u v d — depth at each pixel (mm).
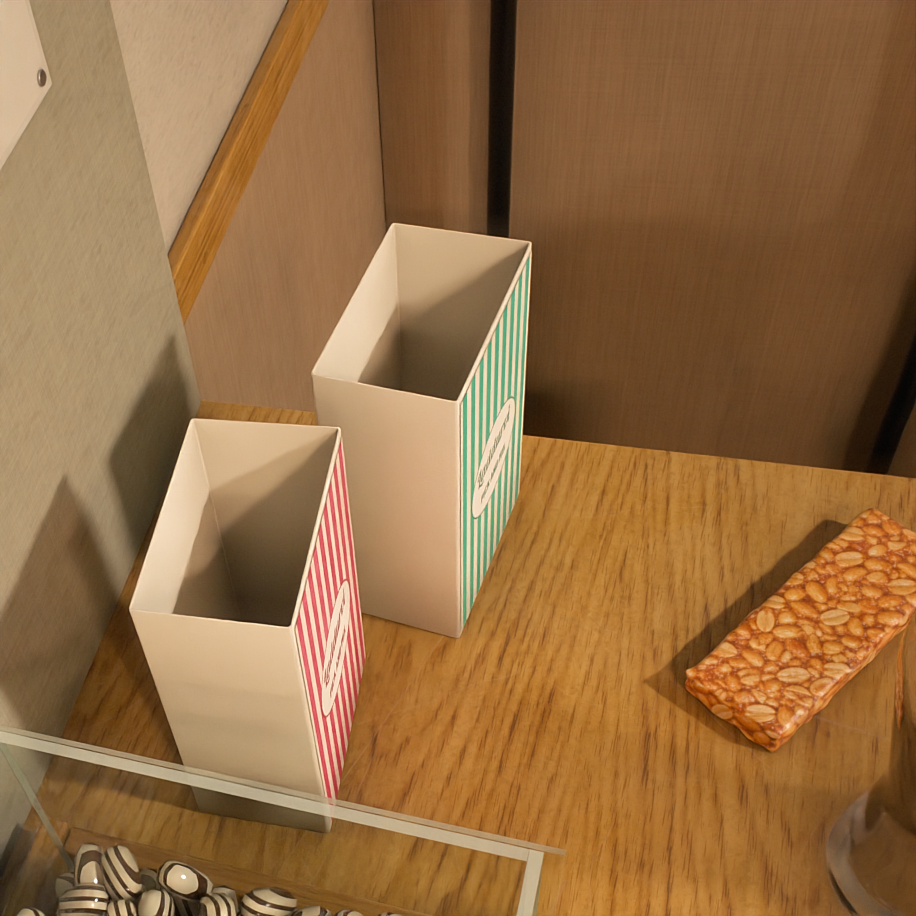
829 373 1080
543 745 537
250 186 764
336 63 892
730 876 489
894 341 1035
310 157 870
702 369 1122
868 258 984
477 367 470
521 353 532
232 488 507
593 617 567
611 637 559
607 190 1014
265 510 513
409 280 540
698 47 900
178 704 479
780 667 519
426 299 544
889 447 1073
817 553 549
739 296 1050
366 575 568
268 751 489
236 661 442
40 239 493
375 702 565
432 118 1016
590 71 941
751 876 487
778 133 930
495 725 547
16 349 489
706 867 493
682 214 1008
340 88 912
